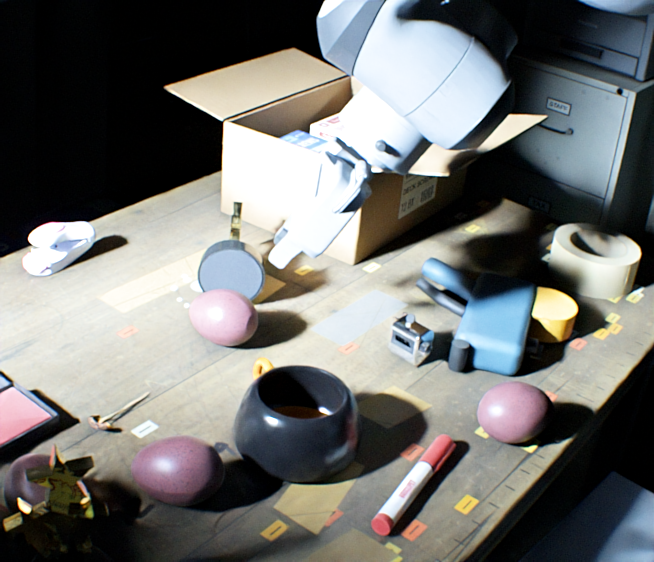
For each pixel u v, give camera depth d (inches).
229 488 31.00
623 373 39.08
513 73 110.20
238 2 111.93
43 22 96.93
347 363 38.07
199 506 30.10
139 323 39.26
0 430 31.48
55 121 102.79
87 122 105.89
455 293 43.03
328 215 32.49
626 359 40.07
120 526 28.91
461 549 29.37
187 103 165.38
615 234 46.85
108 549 27.98
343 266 45.18
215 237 46.65
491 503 31.38
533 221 51.73
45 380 35.16
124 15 147.20
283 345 38.80
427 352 37.69
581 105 106.03
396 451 33.46
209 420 34.07
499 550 76.42
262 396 33.46
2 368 35.53
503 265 46.76
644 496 38.60
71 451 31.78
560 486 84.14
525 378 38.18
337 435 30.87
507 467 33.13
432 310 42.31
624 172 108.26
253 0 111.51
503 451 33.92
